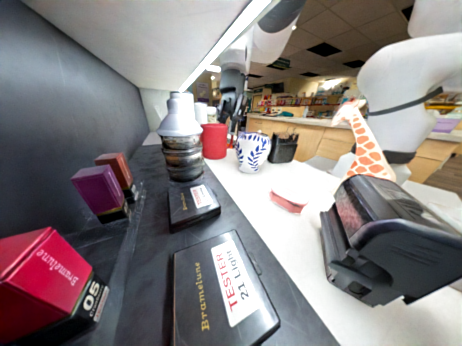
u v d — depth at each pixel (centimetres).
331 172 44.9
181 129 15.7
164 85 49.7
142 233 12.2
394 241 6.4
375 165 15.4
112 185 11.0
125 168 14.6
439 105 325.4
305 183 23.7
